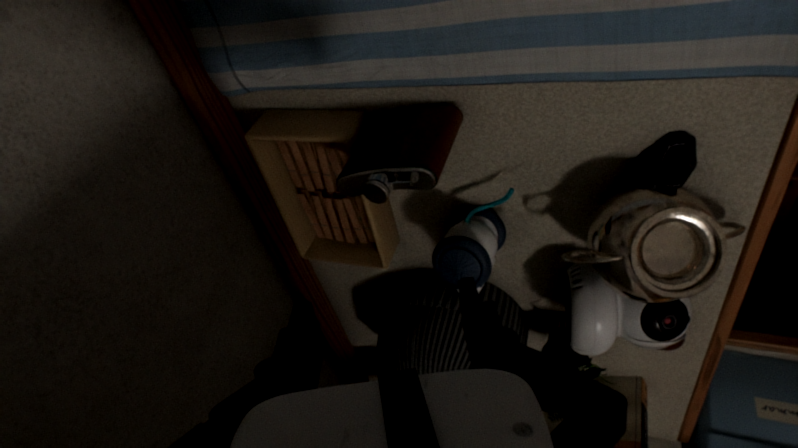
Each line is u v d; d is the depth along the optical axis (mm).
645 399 668
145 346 494
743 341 889
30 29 379
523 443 141
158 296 505
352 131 485
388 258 599
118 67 447
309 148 531
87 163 426
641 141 436
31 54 381
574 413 167
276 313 693
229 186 589
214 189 567
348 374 874
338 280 747
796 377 859
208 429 185
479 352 190
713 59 370
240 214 610
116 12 442
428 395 162
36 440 405
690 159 414
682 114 408
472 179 527
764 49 355
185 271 535
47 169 397
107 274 451
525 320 654
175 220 518
